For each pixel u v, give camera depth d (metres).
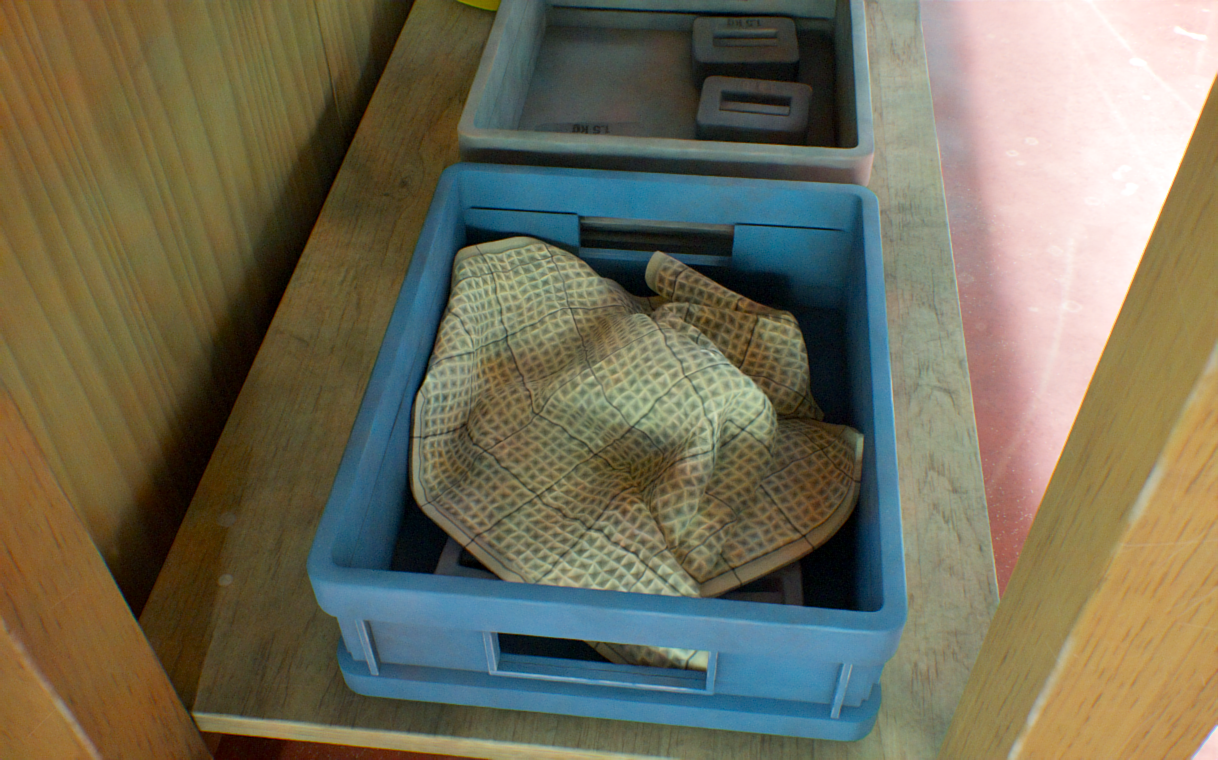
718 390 0.623
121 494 0.673
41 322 0.581
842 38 0.924
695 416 0.624
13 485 0.435
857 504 0.634
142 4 0.657
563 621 0.532
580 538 0.622
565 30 1.043
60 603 0.473
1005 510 0.915
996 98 1.306
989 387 1.005
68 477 0.616
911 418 0.743
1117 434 0.338
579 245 0.783
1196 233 0.292
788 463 0.665
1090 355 1.030
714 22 0.996
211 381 0.783
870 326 0.643
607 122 0.897
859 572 0.607
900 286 0.828
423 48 1.051
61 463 0.608
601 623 0.529
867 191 0.725
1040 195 1.186
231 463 0.723
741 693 0.574
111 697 0.520
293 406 0.755
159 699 0.568
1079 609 0.360
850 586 0.638
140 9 0.655
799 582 0.615
